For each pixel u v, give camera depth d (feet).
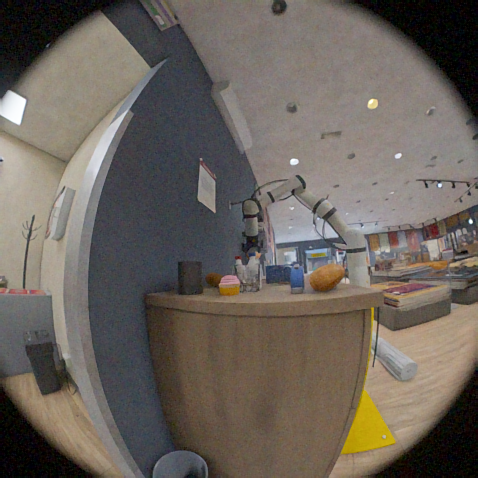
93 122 4.053
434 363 1.305
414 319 3.395
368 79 2.578
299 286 1.157
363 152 6.584
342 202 13.766
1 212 2.378
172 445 0.877
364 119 4.436
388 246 26.246
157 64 1.632
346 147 6.534
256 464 0.591
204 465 0.629
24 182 3.353
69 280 0.801
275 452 0.601
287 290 1.371
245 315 0.960
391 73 1.902
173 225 1.867
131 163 1.239
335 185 11.000
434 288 3.289
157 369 1.136
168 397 1.041
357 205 14.218
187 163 2.256
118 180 1.111
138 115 1.232
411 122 3.410
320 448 0.498
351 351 0.686
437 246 17.545
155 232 1.559
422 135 3.717
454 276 3.179
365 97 3.364
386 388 1.571
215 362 0.974
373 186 10.033
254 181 9.746
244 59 2.893
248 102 4.663
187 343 1.079
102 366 0.719
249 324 0.954
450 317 2.347
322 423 0.589
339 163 8.019
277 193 2.513
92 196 0.876
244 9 1.265
